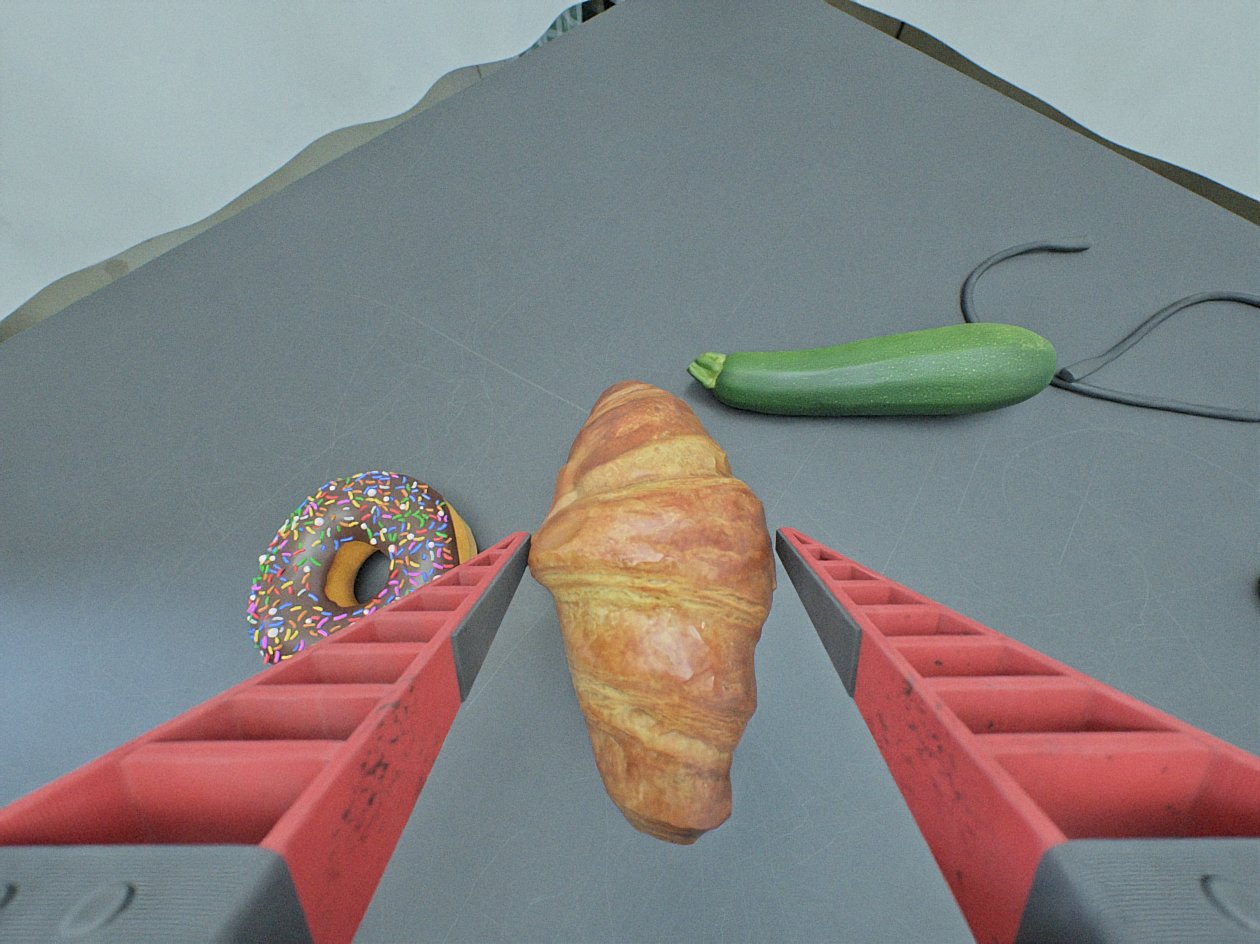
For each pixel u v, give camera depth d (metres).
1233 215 0.342
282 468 0.284
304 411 0.298
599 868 0.211
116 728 0.235
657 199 0.359
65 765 0.230
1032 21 0.367
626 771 0.121
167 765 0.062
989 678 0.074
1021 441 0.281
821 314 0.317
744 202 0.356
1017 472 0.274
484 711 0.234
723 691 0.120
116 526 0.273
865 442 0.283
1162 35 0.321
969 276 0.321
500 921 0.205
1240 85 0.314
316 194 0.368
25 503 0.280
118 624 0.253
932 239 0.339
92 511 0.277
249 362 0.313
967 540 0.260
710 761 0.121
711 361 0.268
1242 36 0.299
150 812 0.064
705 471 0.142
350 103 0.383
